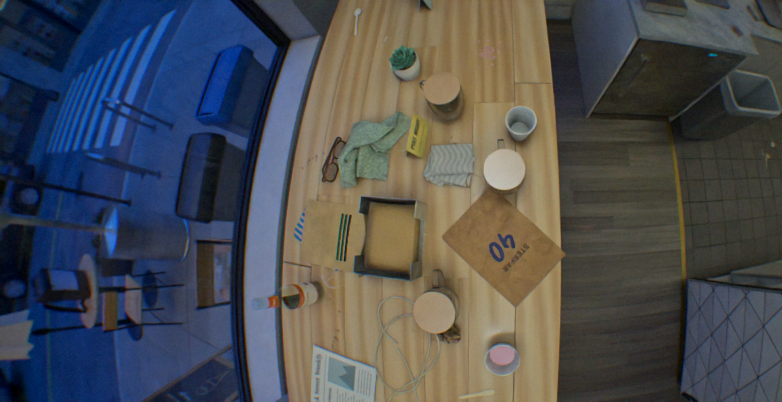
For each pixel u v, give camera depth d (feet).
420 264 2.136
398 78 2.648
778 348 2.275
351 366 1.931
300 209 2.338
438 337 1.937
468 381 1.908
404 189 2.353
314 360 1.938
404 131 2.478
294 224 2.301
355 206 2.323
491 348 1.847
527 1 2.855
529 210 2.266
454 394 1.876
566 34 6.816
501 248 2.192
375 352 1.975
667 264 5.231
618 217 5.565
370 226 2.121
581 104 6.267
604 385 4.616
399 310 2.084
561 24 6.912
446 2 2.898
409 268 2.025
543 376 1.896
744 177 5.615
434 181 2.339
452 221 2.267
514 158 1.963
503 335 2.008
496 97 2.543
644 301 5.060
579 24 6.172
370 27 2.860
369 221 2.131
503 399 1.852
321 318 2.066
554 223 2.229
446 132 2.472
